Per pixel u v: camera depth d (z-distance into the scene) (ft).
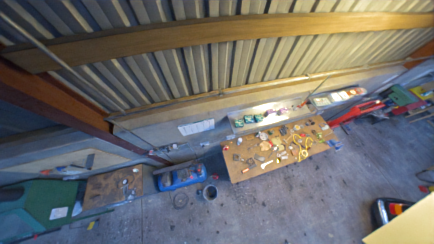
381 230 1.257
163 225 7.364
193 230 7.314
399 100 7.507
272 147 7.066
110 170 6.312
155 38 2.072
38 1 1.423
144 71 2.801
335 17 2.636
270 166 6.596
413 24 3.507
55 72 2.248
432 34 4.719
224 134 6.341
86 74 2.422
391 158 10.012
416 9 3.297
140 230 7.166
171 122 3.921
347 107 9.425
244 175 6.334
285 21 2.444
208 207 7.979
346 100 5.153
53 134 3.281
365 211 8.003
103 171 6.141
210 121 4.629
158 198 8.098
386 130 11.469
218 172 9.131
